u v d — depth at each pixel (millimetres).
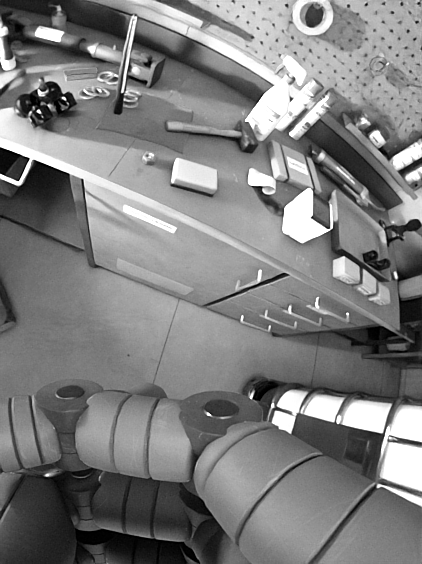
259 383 1343
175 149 555
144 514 58
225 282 912
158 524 56
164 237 707
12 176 876
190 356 1332
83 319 1146
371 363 2024
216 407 69
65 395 67
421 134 628
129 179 482
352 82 585
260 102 600
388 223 1007
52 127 433
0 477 51
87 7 497
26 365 959
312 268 643
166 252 803
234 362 1433
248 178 622
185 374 1292
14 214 947
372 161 864
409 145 693
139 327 1260
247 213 592
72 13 513
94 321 1168
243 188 612
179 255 798
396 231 833
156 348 1267
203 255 751
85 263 1222
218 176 588
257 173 633
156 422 62
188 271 909
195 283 1013
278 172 661
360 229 830
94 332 1153
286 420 994
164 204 503
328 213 558
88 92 483
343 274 641
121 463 55
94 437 57
